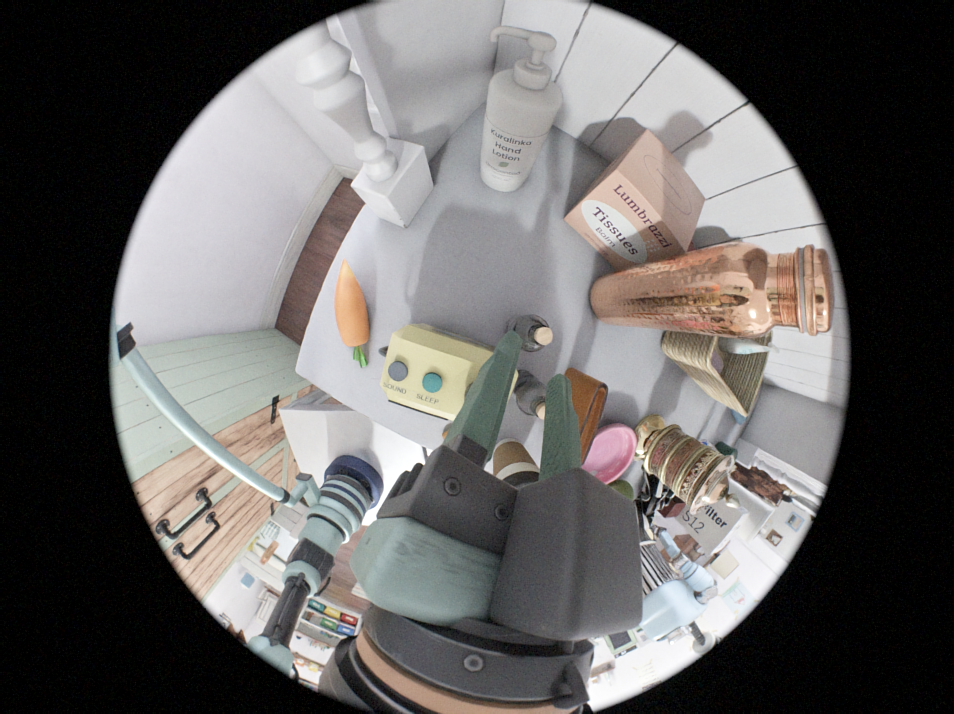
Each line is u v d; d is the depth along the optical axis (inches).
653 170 5.15
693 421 13.44
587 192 8.24
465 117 8.25
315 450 19.32
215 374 18.98
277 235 30.67
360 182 6.21
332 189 36.99
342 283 8.57
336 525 12.72
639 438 12.23
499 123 5.09
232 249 21.60
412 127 5.93
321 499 13.77
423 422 11.63
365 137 4.09
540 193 9.77
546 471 3.72
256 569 34.59
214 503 13.52
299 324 43.25
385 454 19.78
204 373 17.18
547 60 4.41
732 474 52.75
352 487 16.63
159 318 11.09
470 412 3.04
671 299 5.40
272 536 35.32
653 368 12.07
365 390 11.10
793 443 7.82
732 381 11.21
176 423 3.85
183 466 8.95
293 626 3.40
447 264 10.25
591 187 8.19
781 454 8.91
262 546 40.98
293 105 12.49
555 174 9.56
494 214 9.90
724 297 3.43
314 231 39.42
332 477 16.66
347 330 8.99
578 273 10.70
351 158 28.51
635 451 11.81
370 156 4.85
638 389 12.24
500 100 4.07
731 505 5.02
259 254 28.59
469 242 10.11
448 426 11.76
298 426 18.70
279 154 18.98
